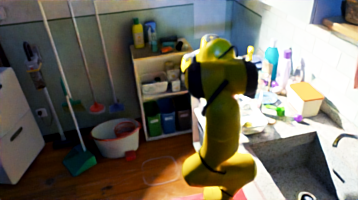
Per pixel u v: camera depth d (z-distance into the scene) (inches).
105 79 102.13
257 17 83.64
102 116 110.54
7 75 87.22
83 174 95.50
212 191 39.19
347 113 54.93
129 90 107.23
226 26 102.94
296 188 56.20
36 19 85.32
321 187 56.18
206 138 32.61
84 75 99.20
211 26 101.26
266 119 59.78
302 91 59.39
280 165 59.56
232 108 29.49
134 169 96.51
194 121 94.33
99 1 87.11
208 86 30.54
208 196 39.18
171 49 89.83
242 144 53.70
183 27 98.87
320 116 59.94
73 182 92.78
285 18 69.27
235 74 30.38
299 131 56.19
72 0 84.99
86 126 111.18
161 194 87.51
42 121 104.93
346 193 51.07
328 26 43.44
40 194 89.24
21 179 94.69
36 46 89.22
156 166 97.27
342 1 43.57
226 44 33.12
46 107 102.21
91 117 109.49
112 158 101.03
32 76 94.62
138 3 90.44
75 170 96.92
